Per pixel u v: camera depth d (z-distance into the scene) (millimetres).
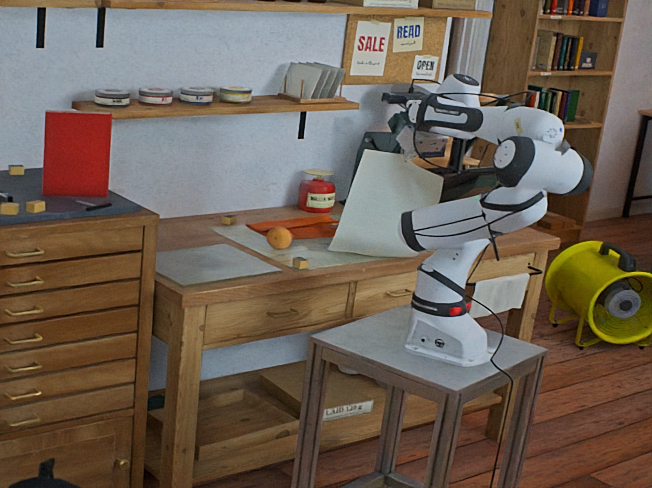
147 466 2888
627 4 5632
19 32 2724
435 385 2407
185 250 2896
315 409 2662
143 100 2901
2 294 2376
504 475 2772
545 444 3575
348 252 3003
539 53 5493
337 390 3352
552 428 3699
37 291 2446
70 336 2519
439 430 2426
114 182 3043
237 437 2992
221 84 3140
